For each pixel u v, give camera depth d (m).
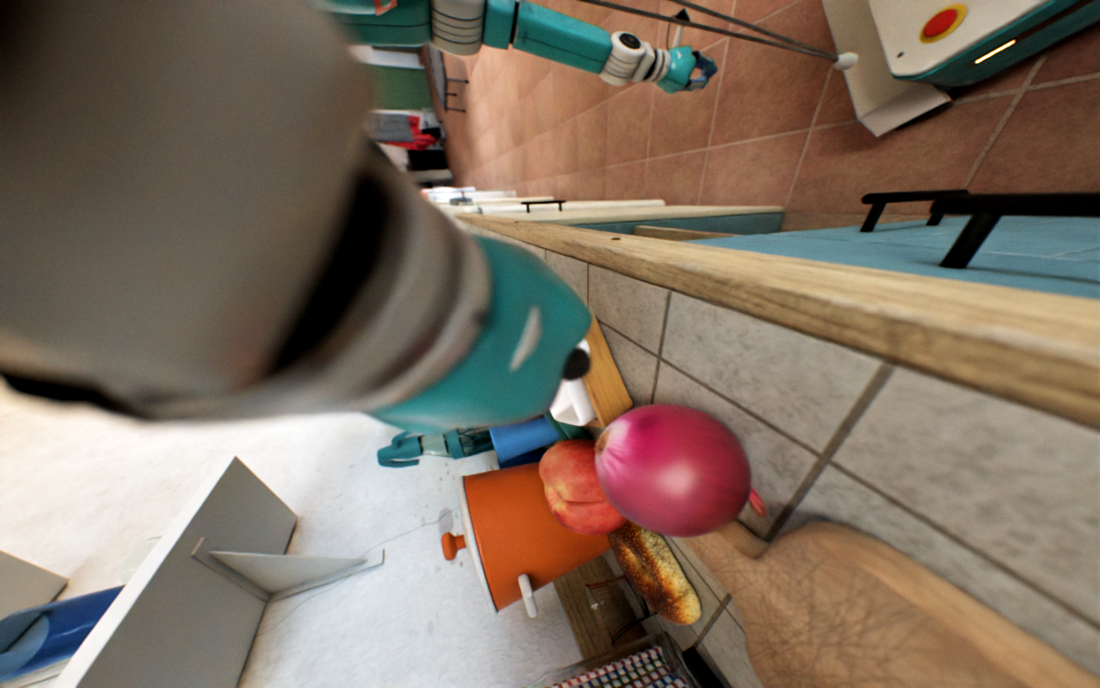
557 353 0.092
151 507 0.599
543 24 0.530
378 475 0.653
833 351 0.112
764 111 0.954
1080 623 0.078
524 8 0.519
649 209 1.025
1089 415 0.068
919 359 0.091
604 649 0.376
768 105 0.940
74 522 0.575
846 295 0.106
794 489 0.142
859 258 0.199
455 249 0.053
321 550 0.514
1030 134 0.569
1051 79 0.538
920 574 0.101
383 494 0.610
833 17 0.661
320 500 0.602
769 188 1.002
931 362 0.089
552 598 0.442
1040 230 0.290
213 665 0.348
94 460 0.719
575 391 0.242
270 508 0.506
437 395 0.068
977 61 0.493
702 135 1.164
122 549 0.526
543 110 2.249
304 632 0.415
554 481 0.266
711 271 0.150
